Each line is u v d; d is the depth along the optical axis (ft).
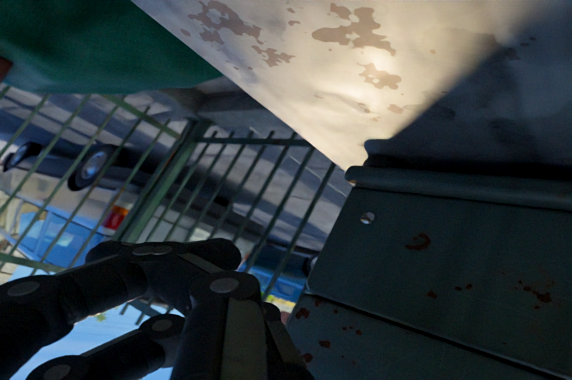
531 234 0.501
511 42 0.333
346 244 0.647
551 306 0.448
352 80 0.475
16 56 2.869
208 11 0.433
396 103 0.493
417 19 0.344
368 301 0.574
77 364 0.390
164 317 0.469
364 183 0.668
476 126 0.483
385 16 0.353
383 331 0.542
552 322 0.440
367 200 0.670
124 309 5.219
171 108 6.607
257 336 0.273
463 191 0.556
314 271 0.653
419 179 0.598
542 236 0.492
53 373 0.378
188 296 0.337
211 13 0.435
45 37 2.948
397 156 0.656
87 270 0.370
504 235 0.518
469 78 0.398
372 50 0.407
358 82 0.475
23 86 3.615
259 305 0.330
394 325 0.540
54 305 0.336
